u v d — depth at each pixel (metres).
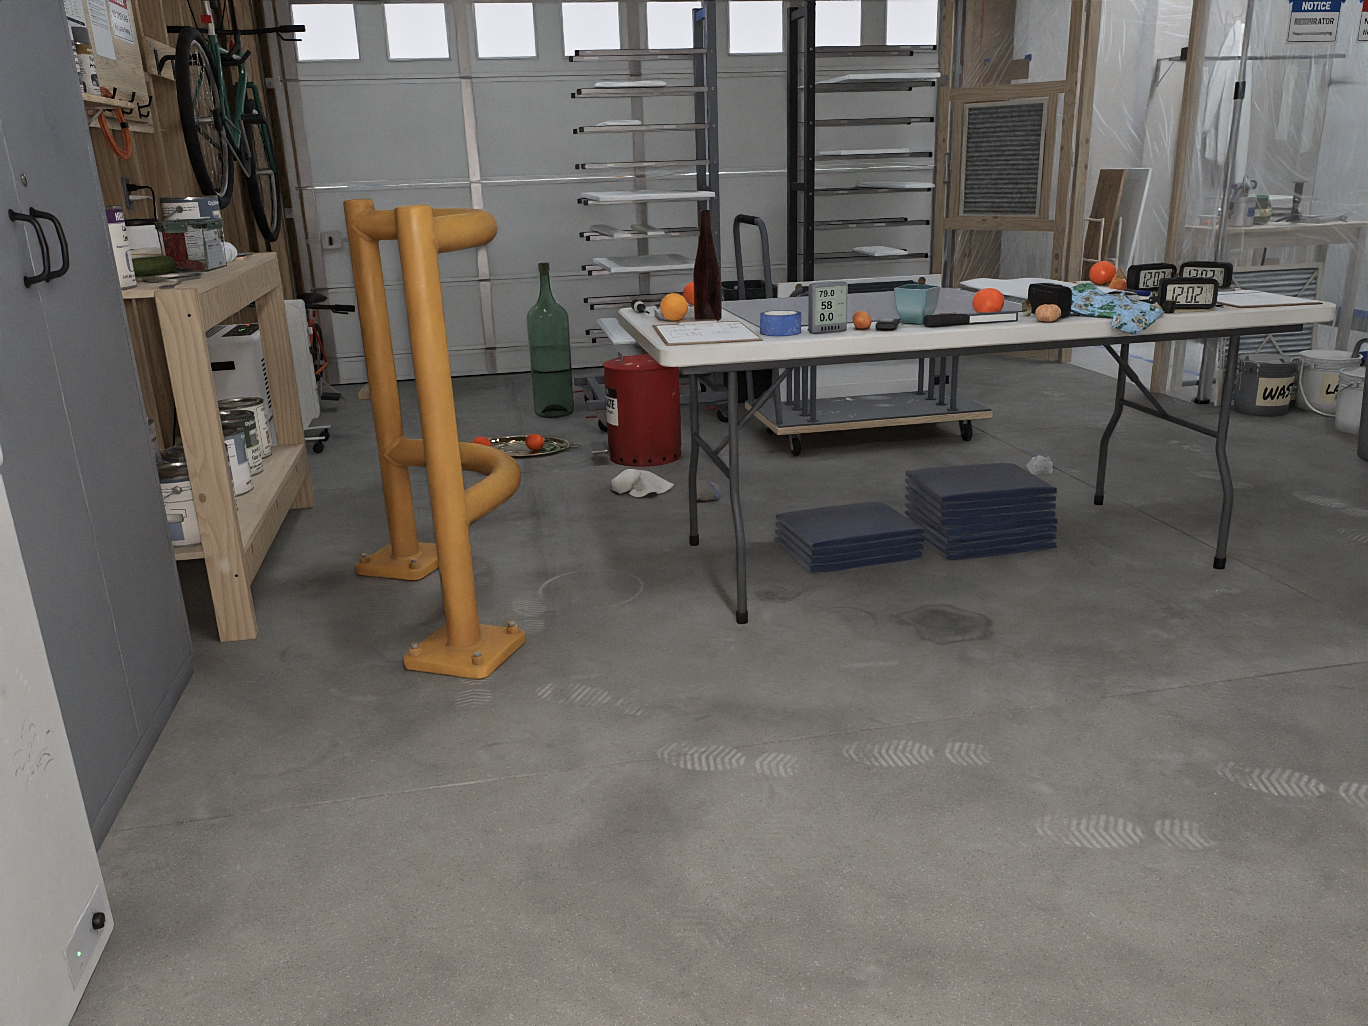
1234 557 3.065
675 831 1.899
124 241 2.487
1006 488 3.106
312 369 4.678
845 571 3.059
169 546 2.451
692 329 2.638
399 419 3.063
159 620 2.328
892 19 5.940
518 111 5.704
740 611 2.728
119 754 2.021
